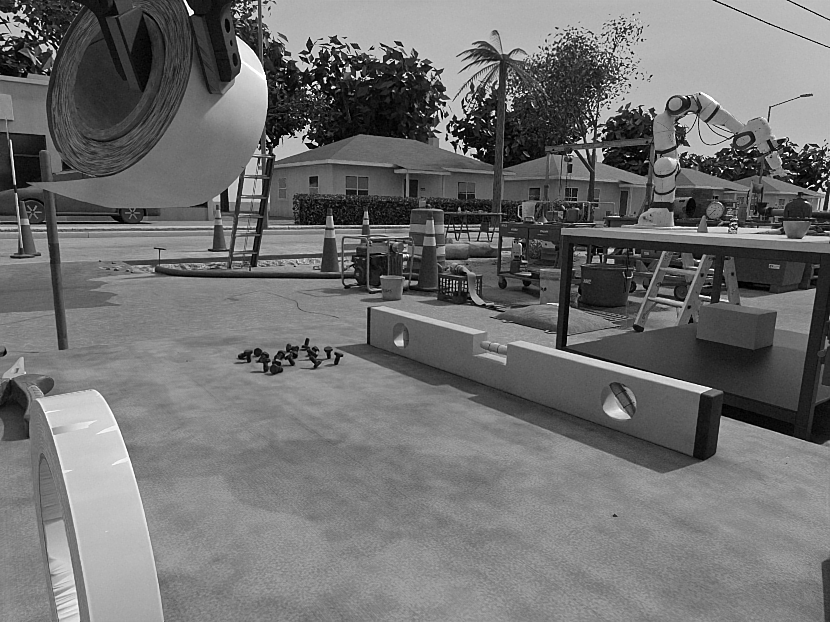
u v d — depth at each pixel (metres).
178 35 0.288
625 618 0.265
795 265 7.094
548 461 0.428
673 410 0.448
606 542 0.325
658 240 2.599
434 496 0.373
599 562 0.307
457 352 0.635
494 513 0.354
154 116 0.289
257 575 0.290
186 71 0.282
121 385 0.581
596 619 0.264
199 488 0.377
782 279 6.976
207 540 0.319
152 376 0.613
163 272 7.577
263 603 0.270
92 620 0.152
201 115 0.295
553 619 0.264
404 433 0.474
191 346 0.742
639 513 0.357
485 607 0.271
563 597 0.279
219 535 0.324
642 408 0.468
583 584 0.289
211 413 0.510
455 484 0.389
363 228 13.050
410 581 0.288
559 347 3.155
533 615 0.266
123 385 0.581
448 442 0.458
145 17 0.297
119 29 0.275
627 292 5.847
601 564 0.305
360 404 0.541
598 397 0.500
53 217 2.326
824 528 0.344
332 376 0.626
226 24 0.281
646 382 0.463
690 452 0.441
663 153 3.208
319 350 0.735
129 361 0.667
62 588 0.226
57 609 0.222
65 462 0.166
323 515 0.347
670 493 0.383
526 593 0.281
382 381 0.612
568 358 0.522
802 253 2.134
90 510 0.160
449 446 0.450
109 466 0.170
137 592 0.159
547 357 0.538
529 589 0.284
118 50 0.281
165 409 0.517
